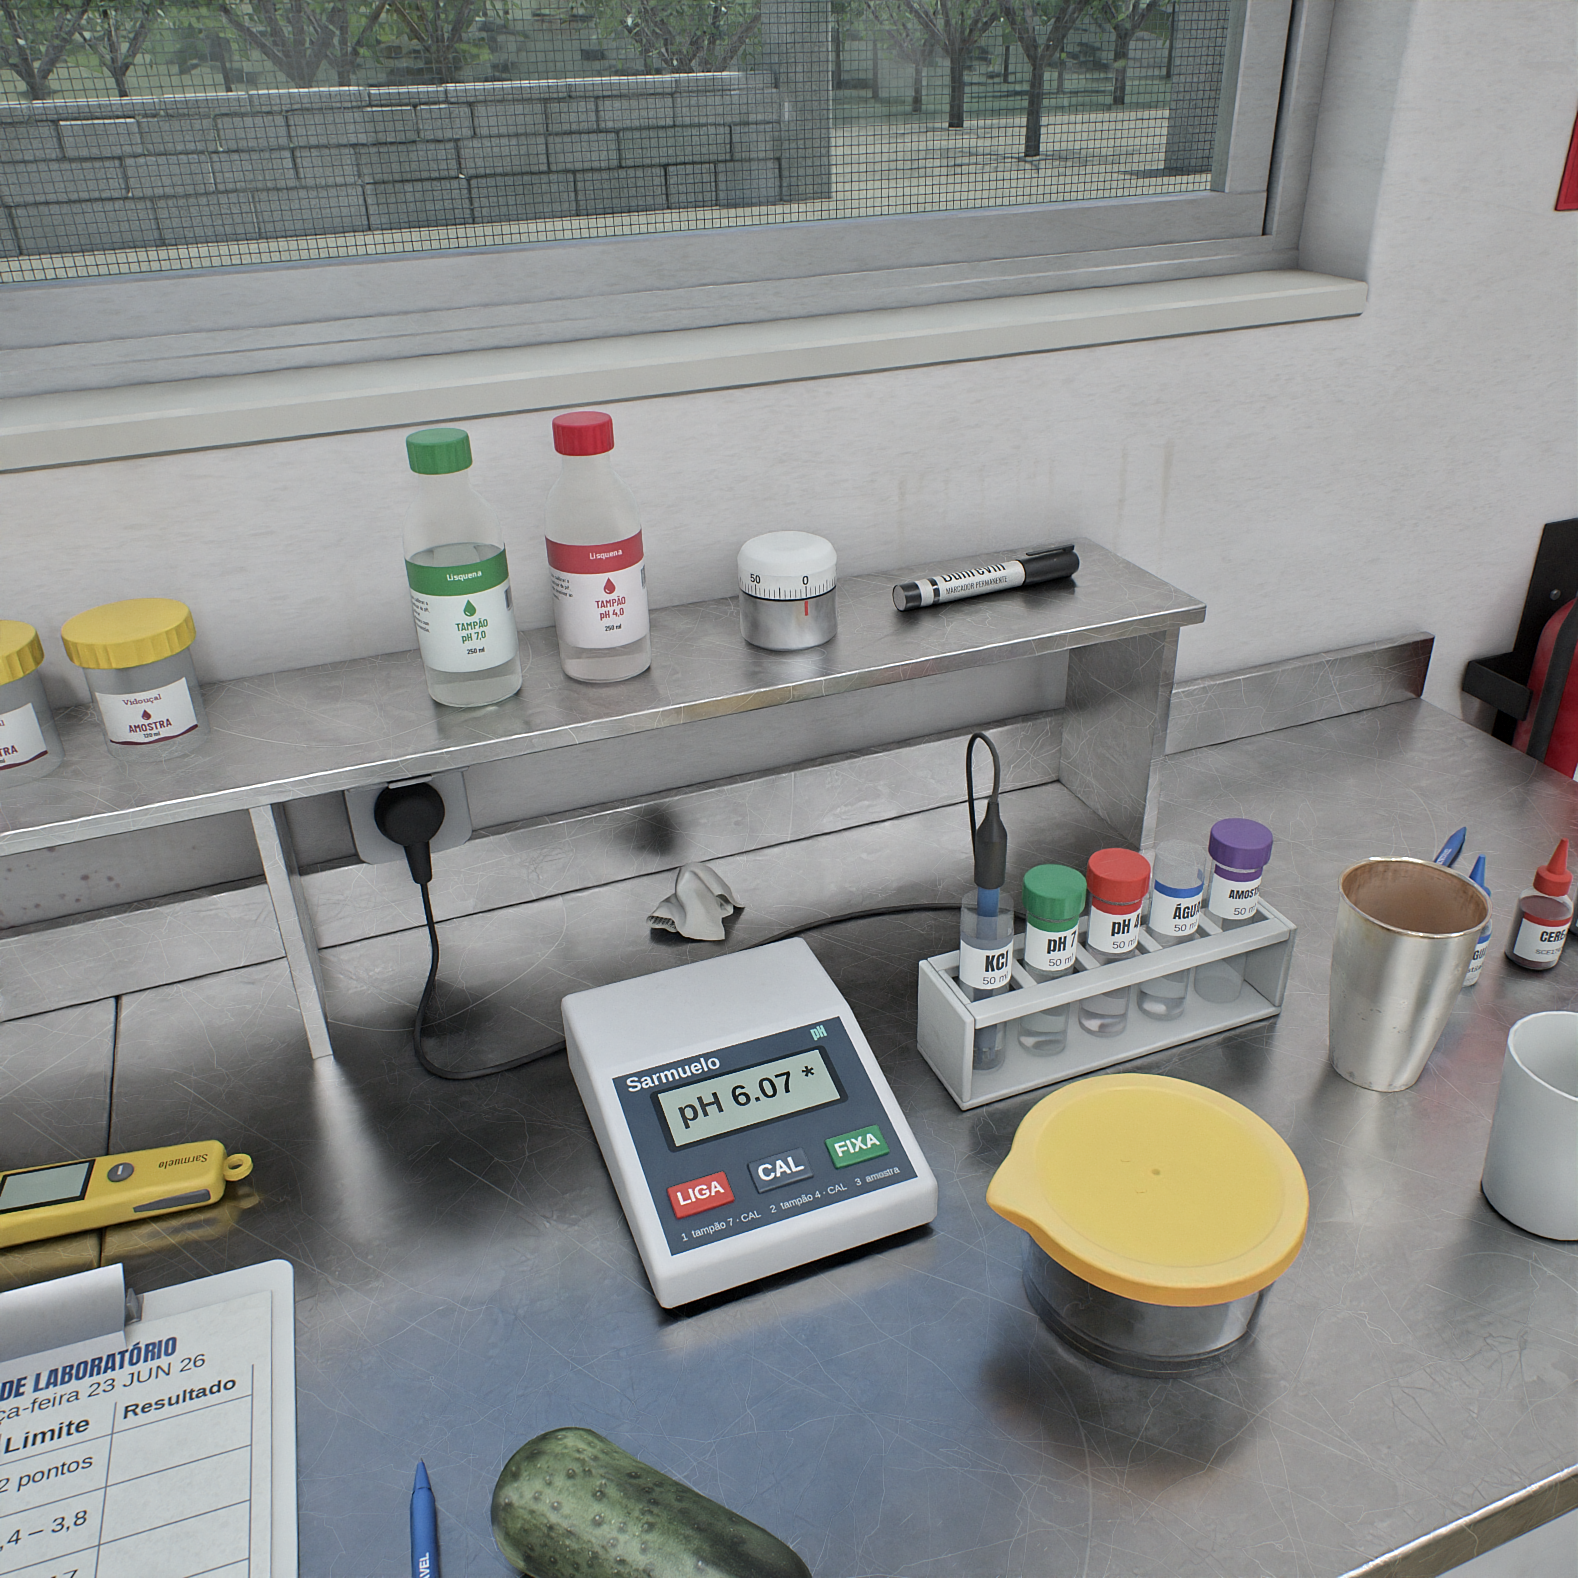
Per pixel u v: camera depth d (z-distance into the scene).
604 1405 0.613
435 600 0.752
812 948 0.911
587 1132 0.764
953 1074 0.771
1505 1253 0.675
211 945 0.892
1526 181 1.024
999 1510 0.565
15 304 0.782
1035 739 1.073
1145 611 0.888
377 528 0.825
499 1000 0.870
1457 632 1.219
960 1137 0.754
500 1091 0.796
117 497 0.764
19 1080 0.814
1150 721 0.960
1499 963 0.878
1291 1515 0.561
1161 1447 0.588
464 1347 0.642
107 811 0.691
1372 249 1.004
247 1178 0.740
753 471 0.899
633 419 0.853
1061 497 0.998
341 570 0.829
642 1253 0.664
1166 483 1.027
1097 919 0.777
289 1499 0.574
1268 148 1.033
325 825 0.900
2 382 0.788
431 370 0.826
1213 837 0.794
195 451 0.768
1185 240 1.042
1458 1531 0.556
